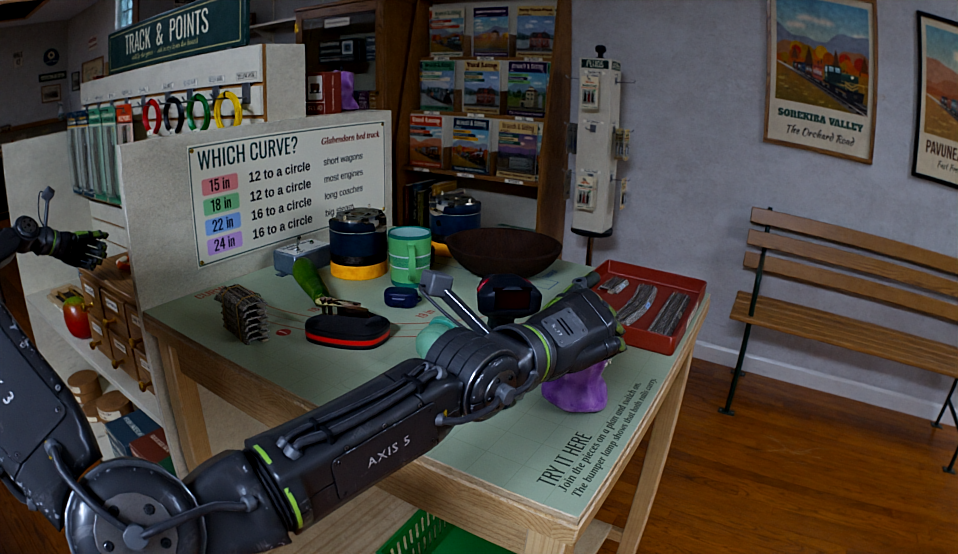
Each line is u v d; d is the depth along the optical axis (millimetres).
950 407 1624
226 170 1138
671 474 1801
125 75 1566
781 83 2002
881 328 1836
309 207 1358
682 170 2437
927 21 1417
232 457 335
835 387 2162
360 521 1419
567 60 2559
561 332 525
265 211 1251
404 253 1126
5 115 5914
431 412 415
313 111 1385
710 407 2189
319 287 1060
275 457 350
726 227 2374
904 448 1677
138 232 1000
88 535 262
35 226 1000
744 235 2326
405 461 417
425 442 423
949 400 1666
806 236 2128
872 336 1777
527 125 2588
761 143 2154
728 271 2422
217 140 1103
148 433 1561
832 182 1980
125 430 1628
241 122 1247
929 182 1648
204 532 306
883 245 1833
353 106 1500
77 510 265
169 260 1073
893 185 1779
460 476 619
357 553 1305
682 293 1118
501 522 639
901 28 1527
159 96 1455
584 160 2401
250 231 1228
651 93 2417
